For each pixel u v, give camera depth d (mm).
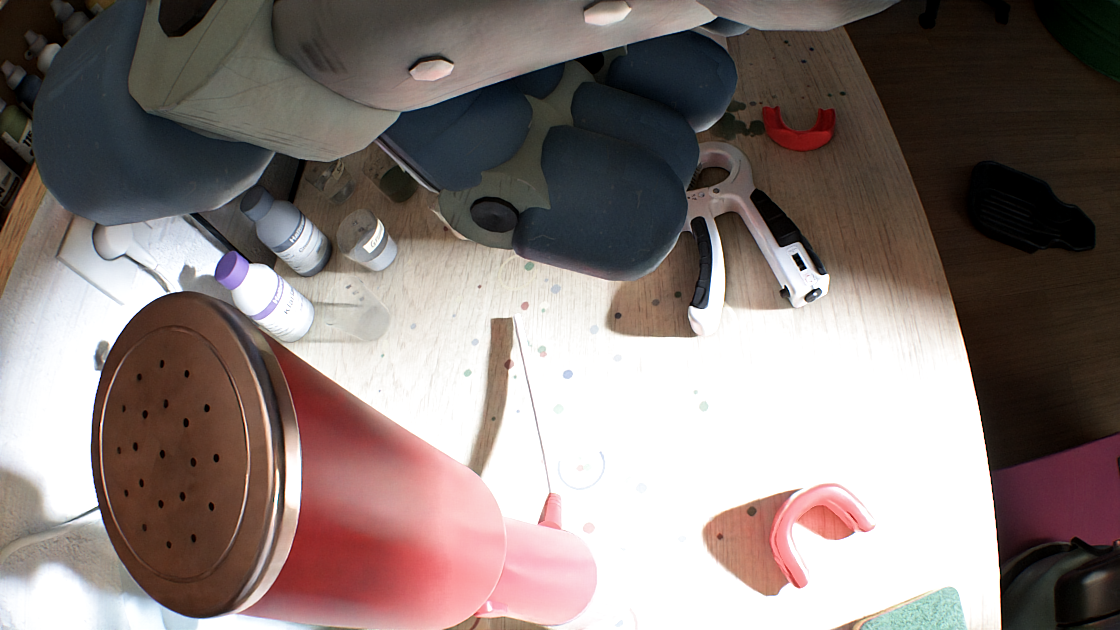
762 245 420
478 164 56
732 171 447
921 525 314
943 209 1287
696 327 409
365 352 507
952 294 1192
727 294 429
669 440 395
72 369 371
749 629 322
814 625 310
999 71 1402
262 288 483
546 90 68
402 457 138
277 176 664
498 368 460
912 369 360
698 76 74
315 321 543
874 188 428
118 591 367
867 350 377
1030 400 1021
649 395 414
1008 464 987
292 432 98
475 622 375
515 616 246
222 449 95
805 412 373
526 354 445
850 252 412
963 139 1349
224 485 94
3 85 287
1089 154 1185
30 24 303
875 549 318
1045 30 1409
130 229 417
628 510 382
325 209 614
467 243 526
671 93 76
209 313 102
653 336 432
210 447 96
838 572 320
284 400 99
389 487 127
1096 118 1216
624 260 62
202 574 92
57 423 347
